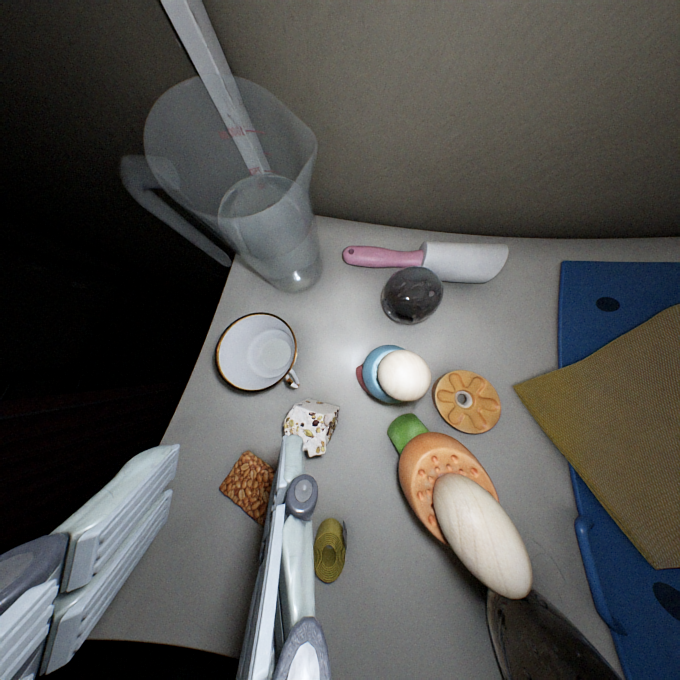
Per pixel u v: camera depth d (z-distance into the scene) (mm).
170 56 195
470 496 122
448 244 226
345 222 296
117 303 1266
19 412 466
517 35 150
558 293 261
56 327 1119
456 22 147
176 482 232
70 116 280
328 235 292
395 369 131
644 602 203
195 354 1177
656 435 220
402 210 266
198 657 517
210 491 229
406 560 211
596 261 263
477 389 222
